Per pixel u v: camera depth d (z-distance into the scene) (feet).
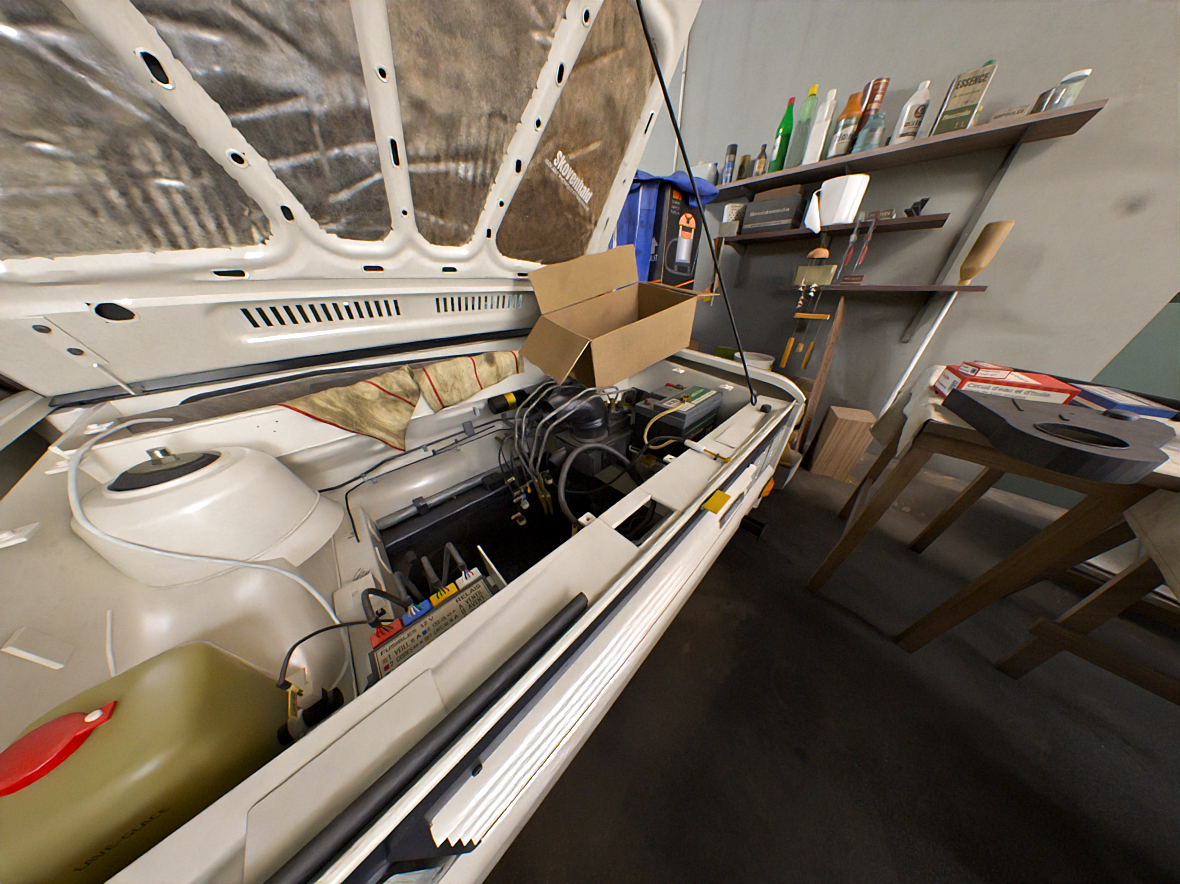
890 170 4.511
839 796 2.039
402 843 0.583
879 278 5.086
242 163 1.416
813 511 4.647
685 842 1.882
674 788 2.096
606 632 1.022
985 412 1.849
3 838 0.595
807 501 4.862
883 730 2.342
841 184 4.358
